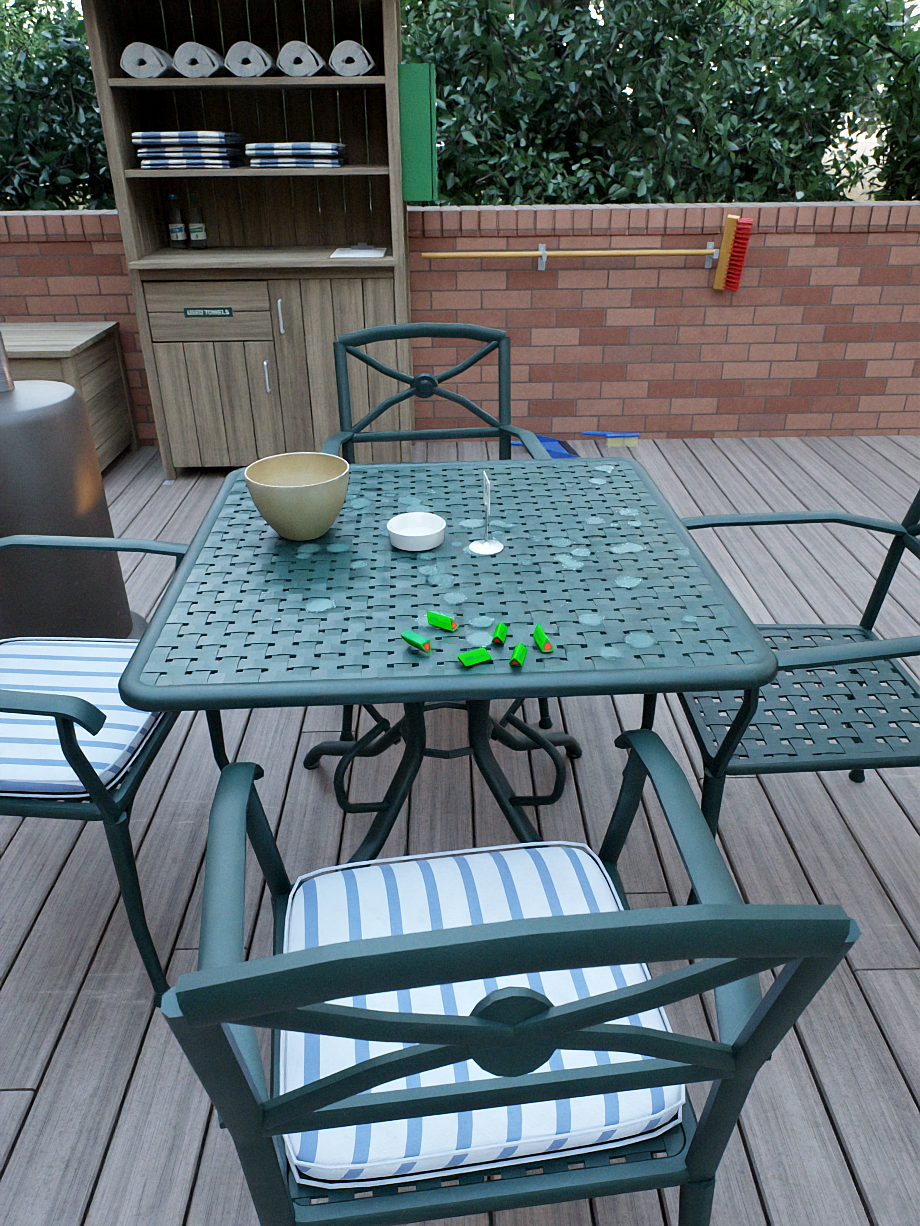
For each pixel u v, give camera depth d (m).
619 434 4.286
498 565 1.480
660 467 4.044
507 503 1.725
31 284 4.017
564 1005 0.664
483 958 0.559
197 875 1.868
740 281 4.067
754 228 3.953
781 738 1.552
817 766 1.491
